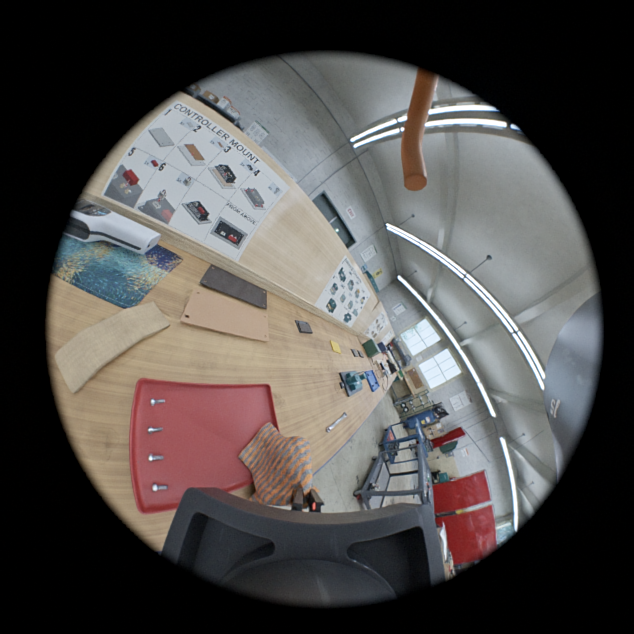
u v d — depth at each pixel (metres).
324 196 2.209
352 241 3.518
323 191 2.005
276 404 0.205
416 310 4.680
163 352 0.099
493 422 1.724
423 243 1.815
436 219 1.584
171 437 0.061
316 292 0.531
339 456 1.072
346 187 1.999
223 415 0.125
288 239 0.341
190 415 0.092
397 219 2.732
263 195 0.223
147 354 0.079
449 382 3.233
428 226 1.931
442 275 2.657
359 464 1.166
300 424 0.214
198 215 0.158
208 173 0.112
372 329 1.263
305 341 0.403
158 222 0.099
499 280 1.029
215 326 0.181
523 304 0.707
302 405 0.249
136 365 0.062
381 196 2.269
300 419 0.222
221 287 0.228
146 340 0.082
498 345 1.551
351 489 0.828
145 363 0.073
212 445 0.091
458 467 1.855
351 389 0.438
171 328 0.119
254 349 0.237
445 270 2.408
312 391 0.298
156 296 0.109
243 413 0.149
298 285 0.457
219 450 0.093
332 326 0.687
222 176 0.136
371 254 3.985
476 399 2.420
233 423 0.129
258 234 0.279
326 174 1.678
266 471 0.091
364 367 0.734
